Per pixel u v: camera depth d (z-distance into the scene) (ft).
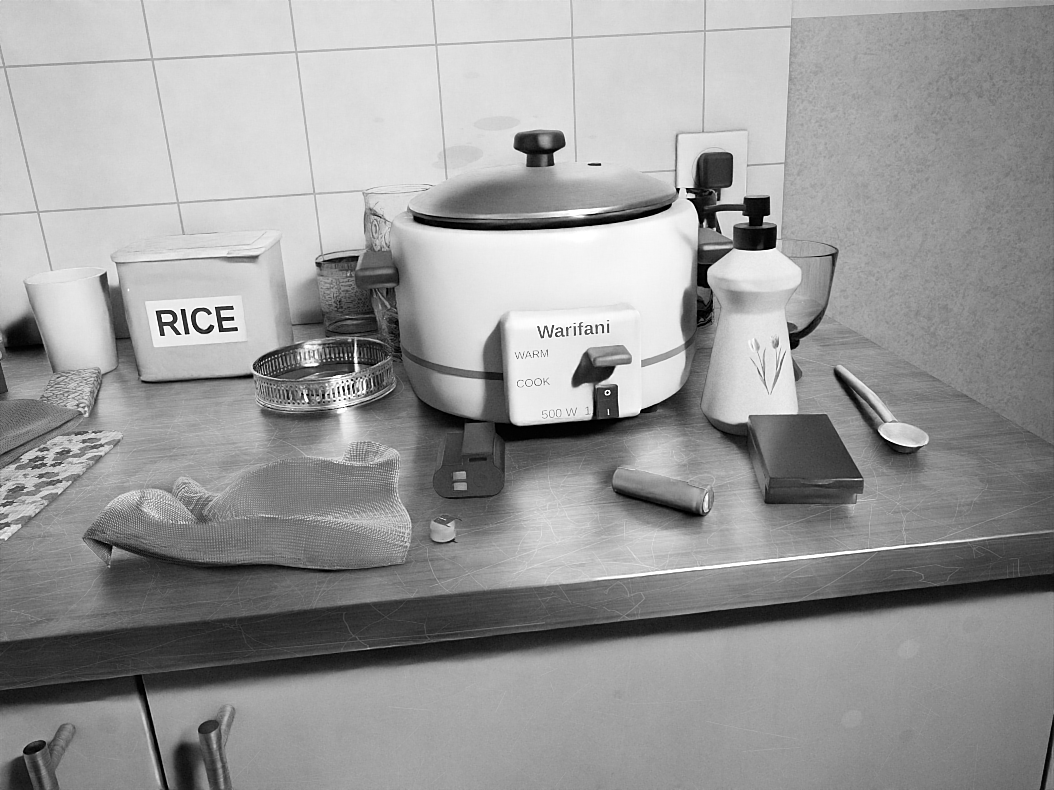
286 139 3.229
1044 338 3.862
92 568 1.758
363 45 3.155
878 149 3.505
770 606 1.849
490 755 1.894
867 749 2.007
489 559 1.712
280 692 1.784
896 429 2.140
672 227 2.186
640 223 2.125
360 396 2.527
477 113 3.274
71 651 1.556
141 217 3.262
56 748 1.687
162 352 2.976
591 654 1.838
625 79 3.294
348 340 2.837
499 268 2.088
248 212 3.298
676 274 2.233
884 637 1.909
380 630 1.612
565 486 1.996
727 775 1.986
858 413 2.314
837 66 3.381
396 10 3.130
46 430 2.379
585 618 1.653
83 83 3.094
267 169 3.256
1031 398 3.953
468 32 3.180
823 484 1.791
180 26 3.070
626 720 1.904
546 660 1.831
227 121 3.187
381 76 3.196
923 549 1.687
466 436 2.019
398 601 1.597
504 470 1.978
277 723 1.807
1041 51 3.450
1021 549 1.713
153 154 3.195
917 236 3.642
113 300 3.348
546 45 3.224
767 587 1.676
